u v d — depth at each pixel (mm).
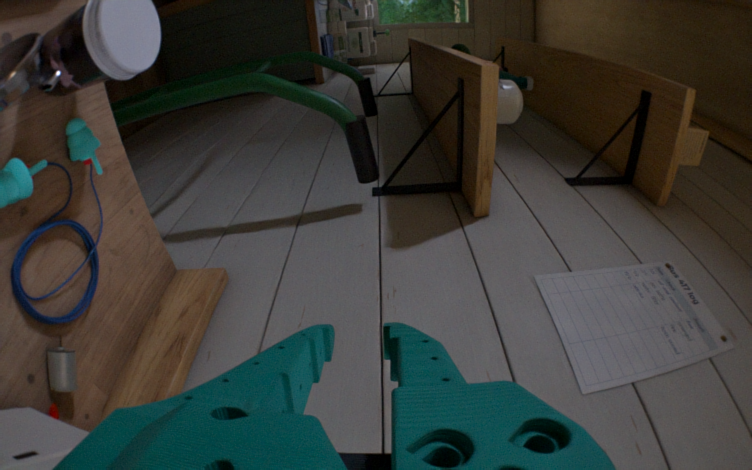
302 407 75
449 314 313
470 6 1770
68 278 195
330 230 449
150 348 270
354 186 550
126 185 284
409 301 332
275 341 301
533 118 823
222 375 64
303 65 1461
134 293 287
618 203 448
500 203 471
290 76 1490
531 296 319
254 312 334
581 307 296
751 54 494
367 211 481
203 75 673
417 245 406
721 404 170
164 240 467
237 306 342
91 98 223
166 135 1086
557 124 750
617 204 446
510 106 507
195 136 982
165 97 382
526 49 840
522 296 321
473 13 1796
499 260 370
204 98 386
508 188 506
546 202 464
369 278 365
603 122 553
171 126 1214
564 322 284
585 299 303
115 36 151
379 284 358
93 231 235
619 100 488
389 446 213
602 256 354
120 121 391
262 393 57
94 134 233
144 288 304
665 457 158
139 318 289
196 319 301
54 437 104
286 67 1463
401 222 450
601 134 568
